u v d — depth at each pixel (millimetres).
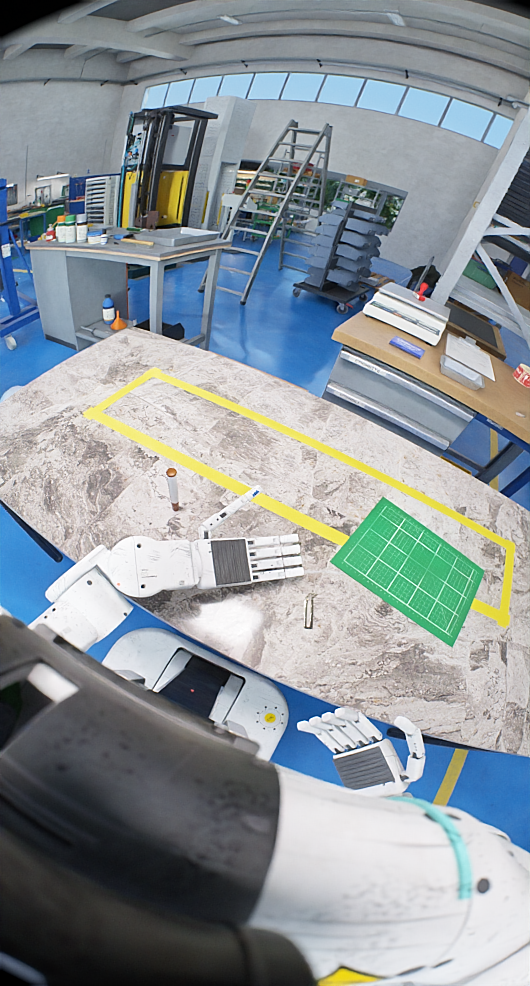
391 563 624
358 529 652
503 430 952
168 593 496
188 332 2325
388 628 547
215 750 80
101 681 92
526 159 711
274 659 476
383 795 282
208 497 617
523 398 1023
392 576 608
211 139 3153
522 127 384
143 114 1589
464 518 748
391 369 976
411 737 289
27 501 509
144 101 3414
